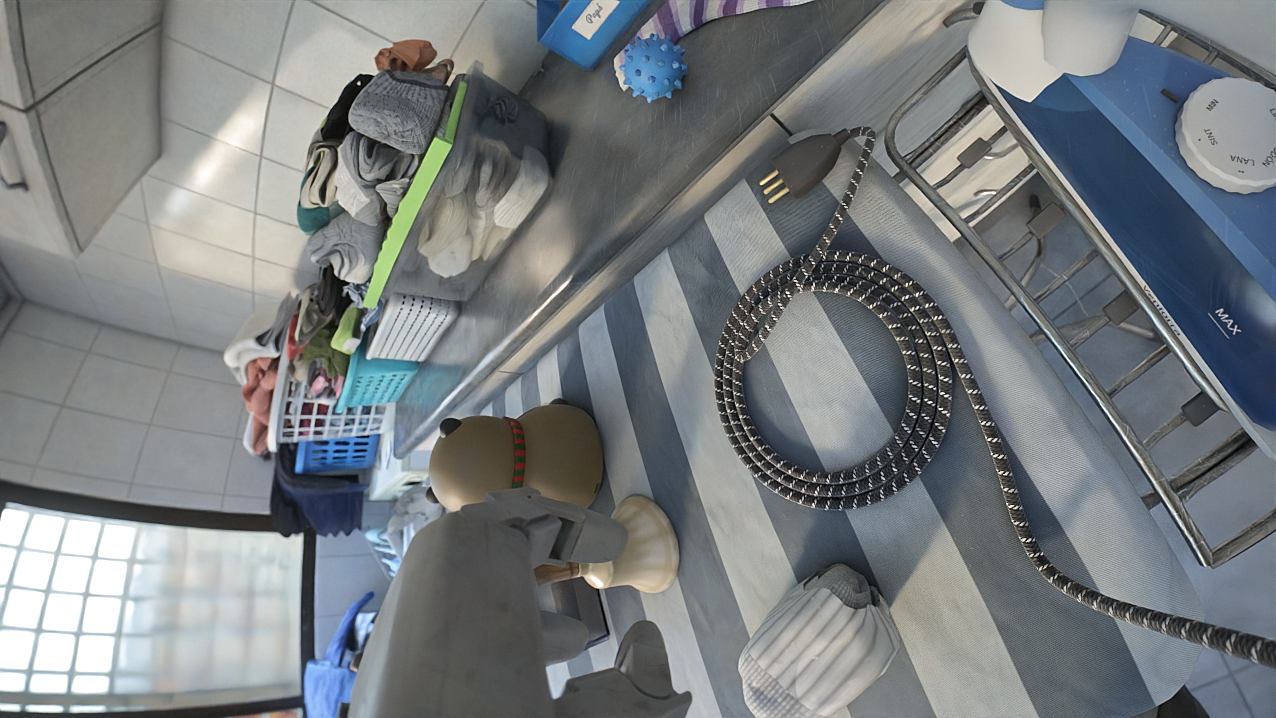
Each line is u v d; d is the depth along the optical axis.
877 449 0.181
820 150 0.257
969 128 0.441
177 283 0.691
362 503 0.963
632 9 0.442
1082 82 0.121
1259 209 0.063
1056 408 0.130
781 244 0.273
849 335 0.217
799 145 0.270
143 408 0.636
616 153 0.371
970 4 0.288
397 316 0.510
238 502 0.722
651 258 0.423
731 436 0.239
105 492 0.427
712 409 0.264
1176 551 0.305
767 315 0.261
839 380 0.211
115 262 0.554
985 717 0.083
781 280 0.256
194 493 0.633
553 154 0.485
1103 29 0.095
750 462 0.223
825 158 0.253
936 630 0.119
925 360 0.177
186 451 0.682
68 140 0.232
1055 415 0.128
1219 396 0.080
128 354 0.668
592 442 0.308
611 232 0.339
